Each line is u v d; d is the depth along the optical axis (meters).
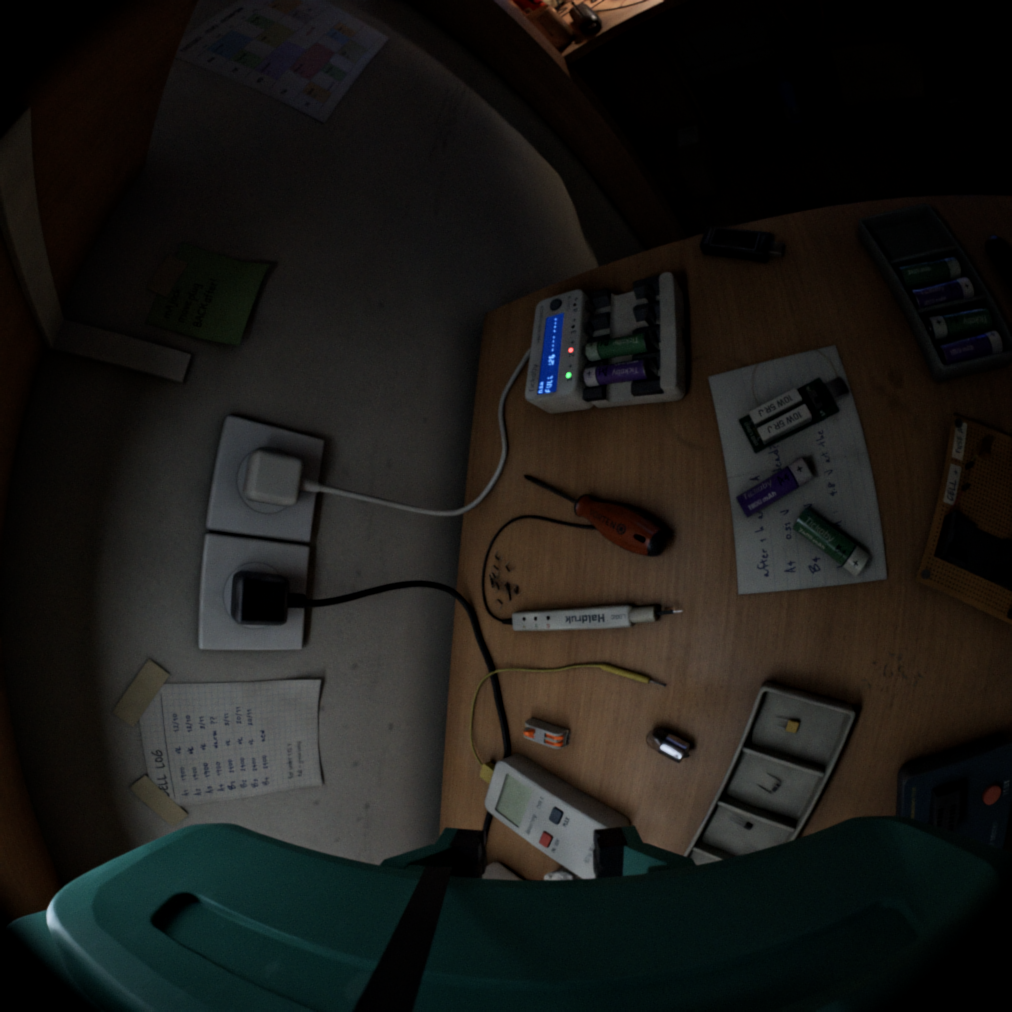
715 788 0.198
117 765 0.163
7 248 0.057
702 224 0.981
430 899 0.056
